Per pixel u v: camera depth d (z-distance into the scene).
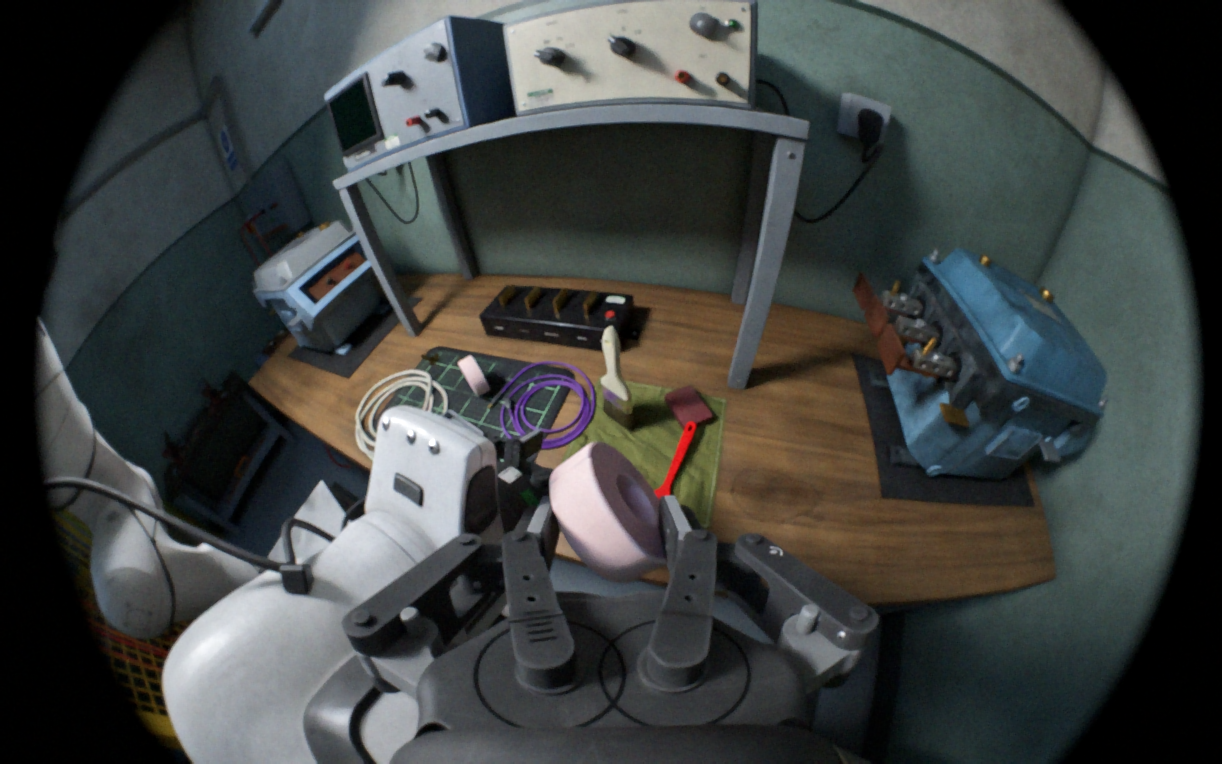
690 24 0.180
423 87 0.264
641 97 0.260
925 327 0.315
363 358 0.649
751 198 0.505
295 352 0.715
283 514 1.034
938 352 0.276
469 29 0.223
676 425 0.486
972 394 0.242
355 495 1.144
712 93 0.238
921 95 0.251
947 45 0.150
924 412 0.355
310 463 1.250
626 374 0.563
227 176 0.668
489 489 0.134
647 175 0.563
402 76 0.244
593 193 0.621
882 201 0.433
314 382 0.615
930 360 0.276
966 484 0.341
